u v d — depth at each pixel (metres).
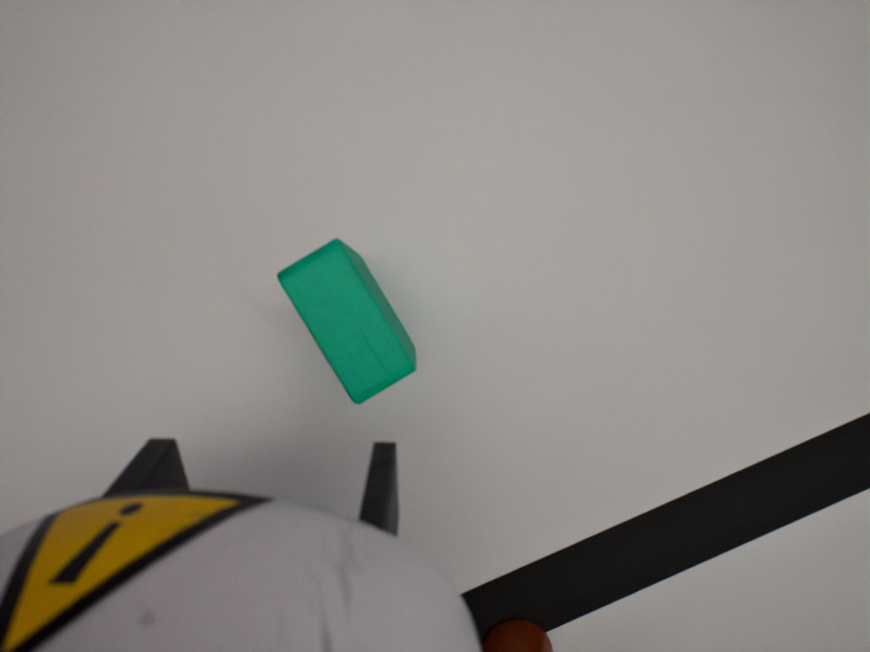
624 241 0.181
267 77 0.174
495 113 0.177
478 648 0.061
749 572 0.190
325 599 0.050
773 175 0.182
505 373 0.182
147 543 0.052
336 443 0.182
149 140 0.174
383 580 0.056
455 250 0.179
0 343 0.176
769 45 0.179
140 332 0.177
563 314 0.182
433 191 0.178
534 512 0.186
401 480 0.183
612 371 0.184
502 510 0.185
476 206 0.179
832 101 0.181
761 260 0.183
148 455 0.087
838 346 0.186
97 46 0.171
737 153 0.181
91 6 0.171
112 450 0.179
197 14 0.172
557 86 0.178
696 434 0.186
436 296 0.180
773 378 0.186
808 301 0.185
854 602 0.192
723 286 0.183
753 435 0.187
